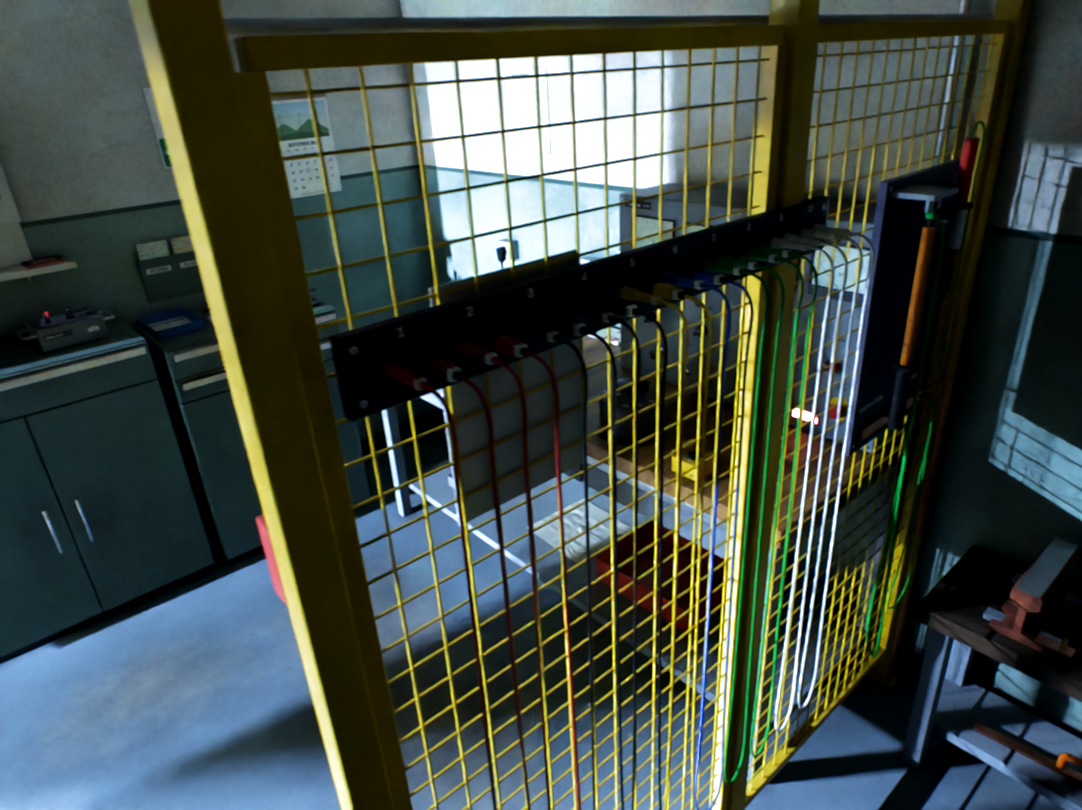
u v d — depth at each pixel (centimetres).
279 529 68.0
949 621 167.9
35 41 233.1
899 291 143.4
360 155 316.6
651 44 82.4
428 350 71.9
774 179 106.4
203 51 51.9
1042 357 166.4
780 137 104.8
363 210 324.9
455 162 315.5
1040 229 158.7
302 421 65.6
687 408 206.7
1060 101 148.9
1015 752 181.5
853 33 109.2
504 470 88.9
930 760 196.2
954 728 188.8
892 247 135.5
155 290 277.3
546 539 269.7
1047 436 171.0
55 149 244.7
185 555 274.7
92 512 248.3
